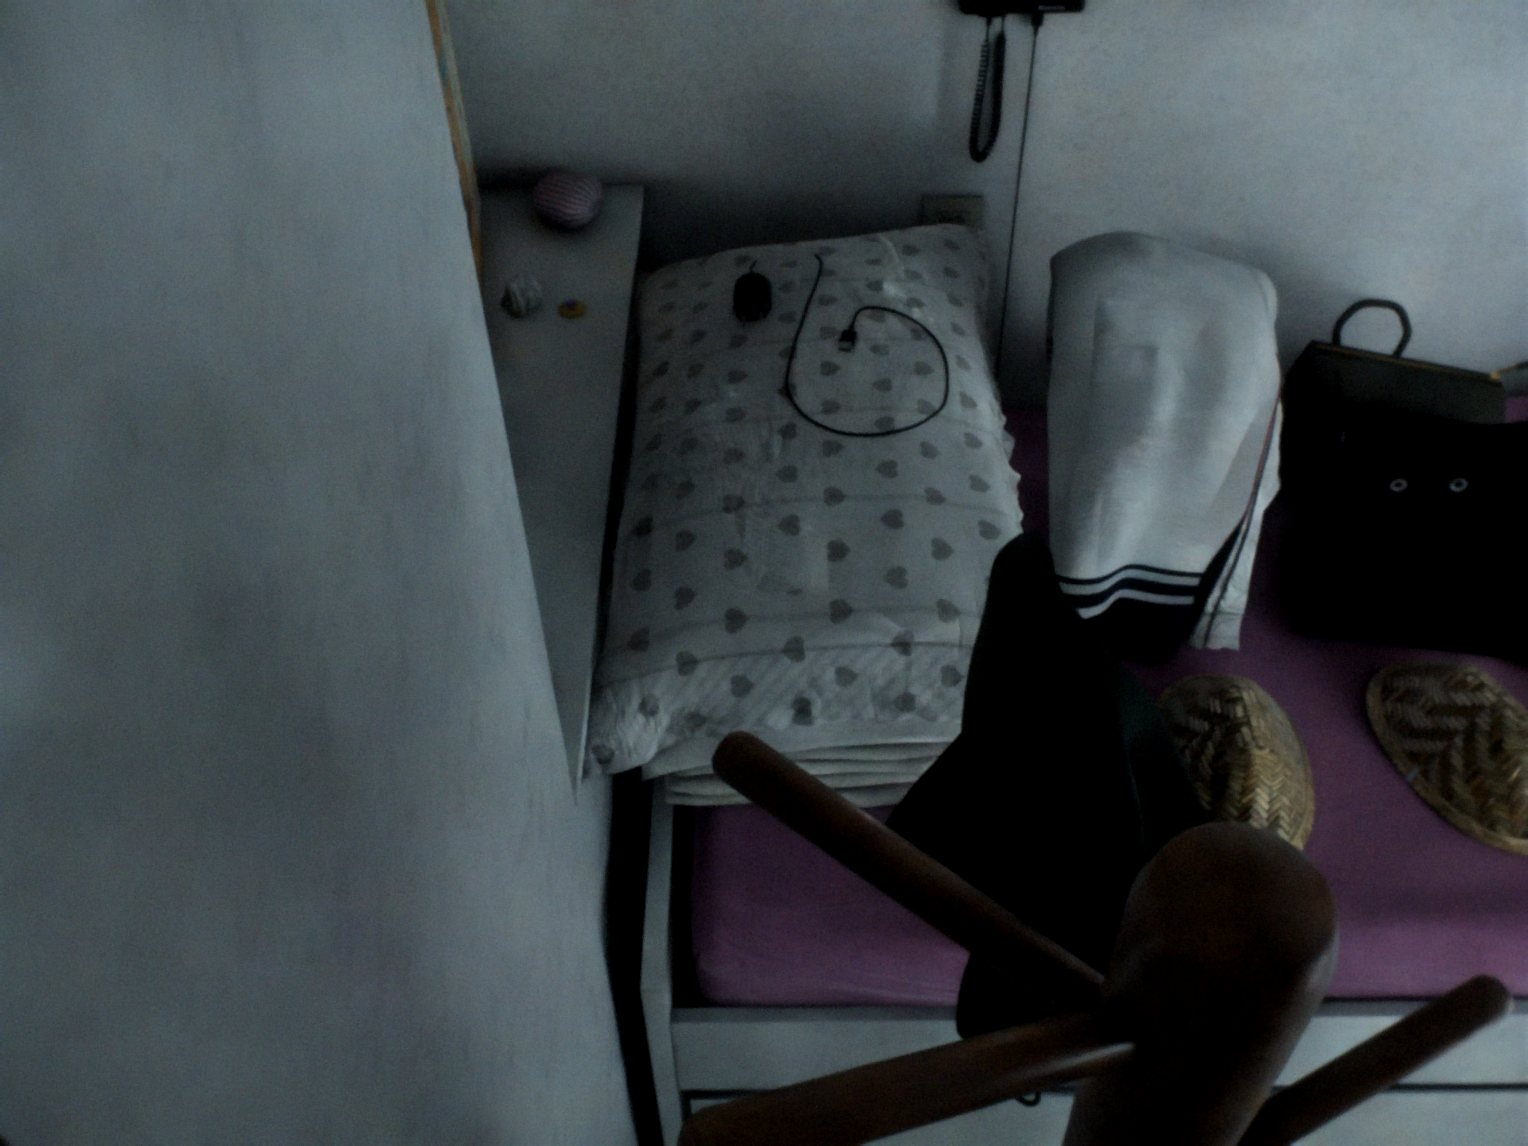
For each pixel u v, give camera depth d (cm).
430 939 69.7
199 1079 41.9
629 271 175.0
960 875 63.3
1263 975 35.8
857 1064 157.6
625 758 132.9
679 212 192.7
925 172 188.6
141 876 38.2
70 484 34.7
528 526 143.5
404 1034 64.7
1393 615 170.0
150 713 38.9
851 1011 151.4
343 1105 55.6
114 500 36.9
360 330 59.1
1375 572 166.5
